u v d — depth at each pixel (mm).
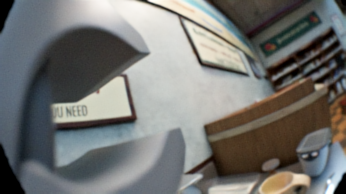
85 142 291
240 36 2819
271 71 3773
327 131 180
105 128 350
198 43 971
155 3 830
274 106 419
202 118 661
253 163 459
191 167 488
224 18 2487
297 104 350
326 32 1842
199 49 935
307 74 2855
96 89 94
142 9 723
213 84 880
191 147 536
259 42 3996
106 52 52
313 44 2560
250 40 4219
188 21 1050
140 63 546
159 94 547
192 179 268
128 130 398
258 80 2109
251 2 2748
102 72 65
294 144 346
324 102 267
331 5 1331
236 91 1119
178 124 545
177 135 67
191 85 714
